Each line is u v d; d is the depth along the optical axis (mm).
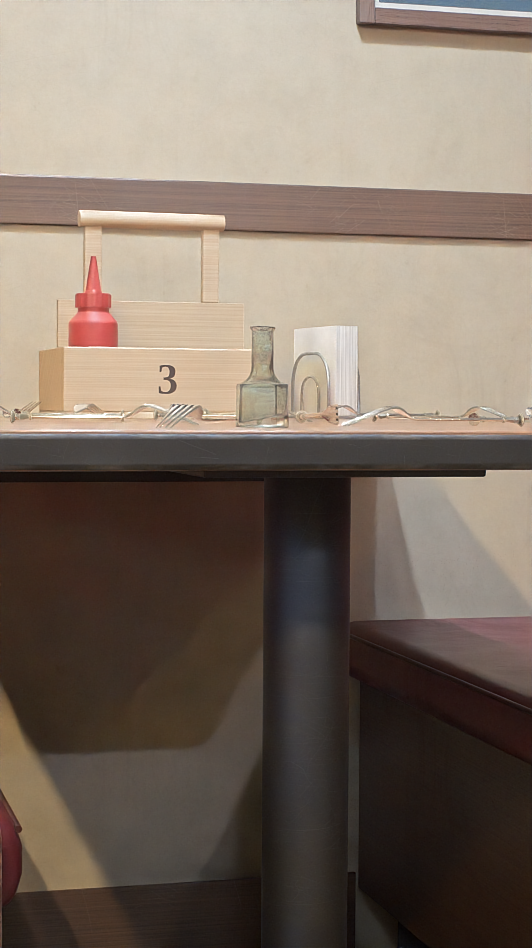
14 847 1307
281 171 2468
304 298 2483
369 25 2491
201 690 2469
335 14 2478
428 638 2297
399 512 2531
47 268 2392
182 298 2440
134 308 2265
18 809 2411
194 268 2442
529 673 2004
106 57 2401
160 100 2421
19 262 2382
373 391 2514
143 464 1316
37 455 1296
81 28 2391
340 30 2481
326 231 2480
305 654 1566
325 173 2484
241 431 1336
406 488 2532
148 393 2191
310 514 1561
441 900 2202
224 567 2470
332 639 1572
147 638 2446
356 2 2480
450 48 2523
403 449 1366
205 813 2477
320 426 1579
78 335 2188
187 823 2471
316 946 1577
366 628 2409
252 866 2497
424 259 2525
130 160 2414
